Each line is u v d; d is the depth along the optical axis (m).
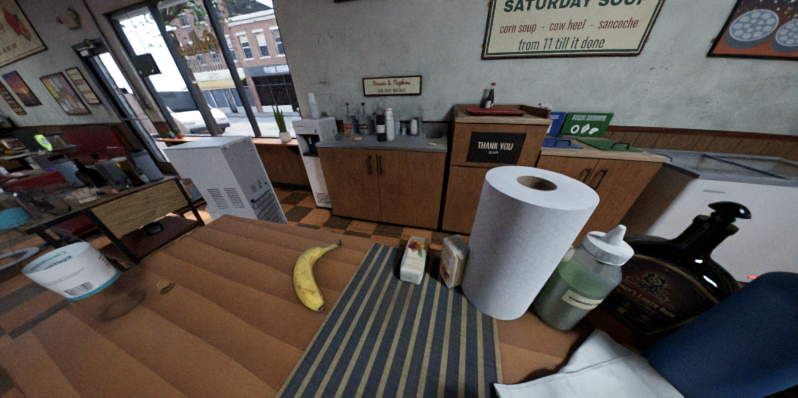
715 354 0.166
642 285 0.247
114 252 1.054
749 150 1.302
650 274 0.238
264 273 0.386
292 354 0.262
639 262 0.245
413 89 1.678
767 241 1.030
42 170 1.595
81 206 1.009
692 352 0.183
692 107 1.278
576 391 0.211
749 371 0.147
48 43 2.454
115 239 0.920
